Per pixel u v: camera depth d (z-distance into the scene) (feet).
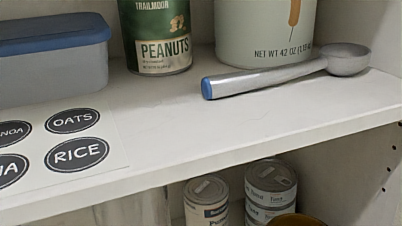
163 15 1.275
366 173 1.528
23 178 0.837
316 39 1.658
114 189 0.839
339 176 1.703
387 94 1.149
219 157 0.914
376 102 1.103
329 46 1.359
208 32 1.744
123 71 1.458
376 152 1.450
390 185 1.415
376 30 1.328
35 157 0.914
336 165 1.707
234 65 1.424
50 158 0.902
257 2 1.269
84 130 1.027
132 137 0.988
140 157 0.899
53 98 1.249
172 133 0.997
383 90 1.177
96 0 1.502
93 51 1.585
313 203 1.963
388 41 1.288
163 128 1.025
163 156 0.898
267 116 1.058
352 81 1.255
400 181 1.364
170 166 0.870
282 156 2.179
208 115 1.082
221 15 1.390
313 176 1.909
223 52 1.449
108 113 1.116
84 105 1.176
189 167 0.892
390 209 1.441
